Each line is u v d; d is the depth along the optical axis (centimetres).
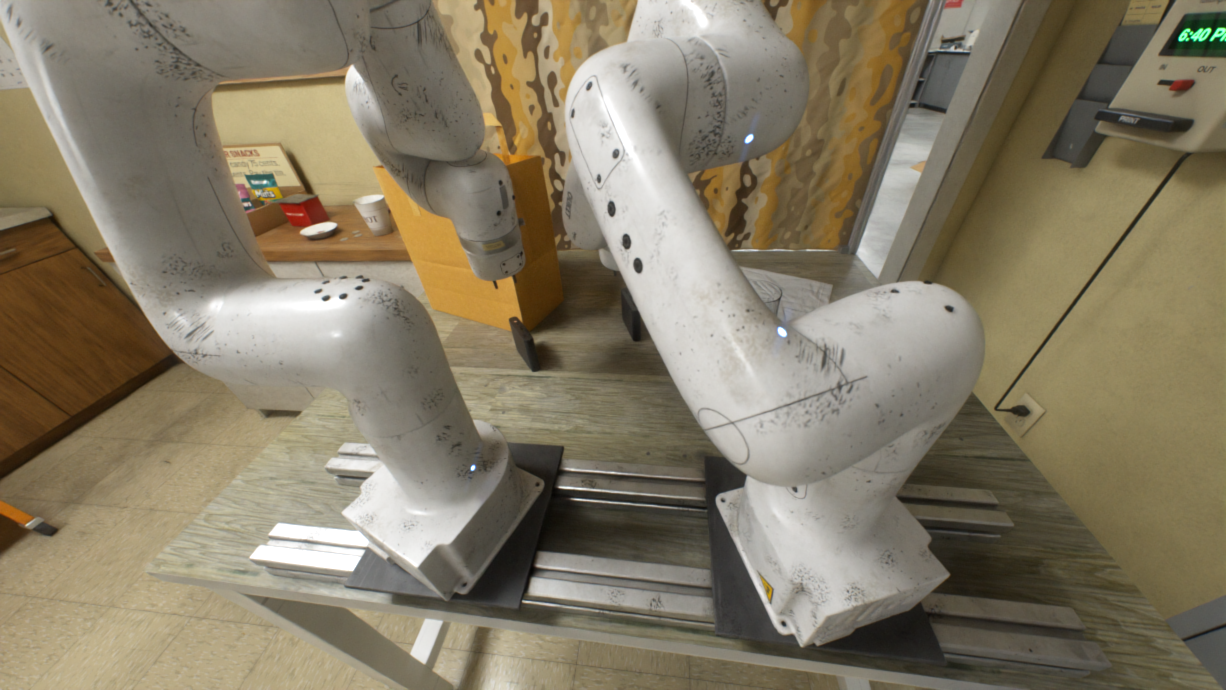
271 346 24.2
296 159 144.9
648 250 19.0
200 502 149.7
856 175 85.6
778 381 16.1
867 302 20.3
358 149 140.2
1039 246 106.0
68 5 18.5
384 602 39.6
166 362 219.3
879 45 71.9
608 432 55.3
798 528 30.9
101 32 19.3
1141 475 82.6
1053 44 103.2
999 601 33.3
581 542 43.3
